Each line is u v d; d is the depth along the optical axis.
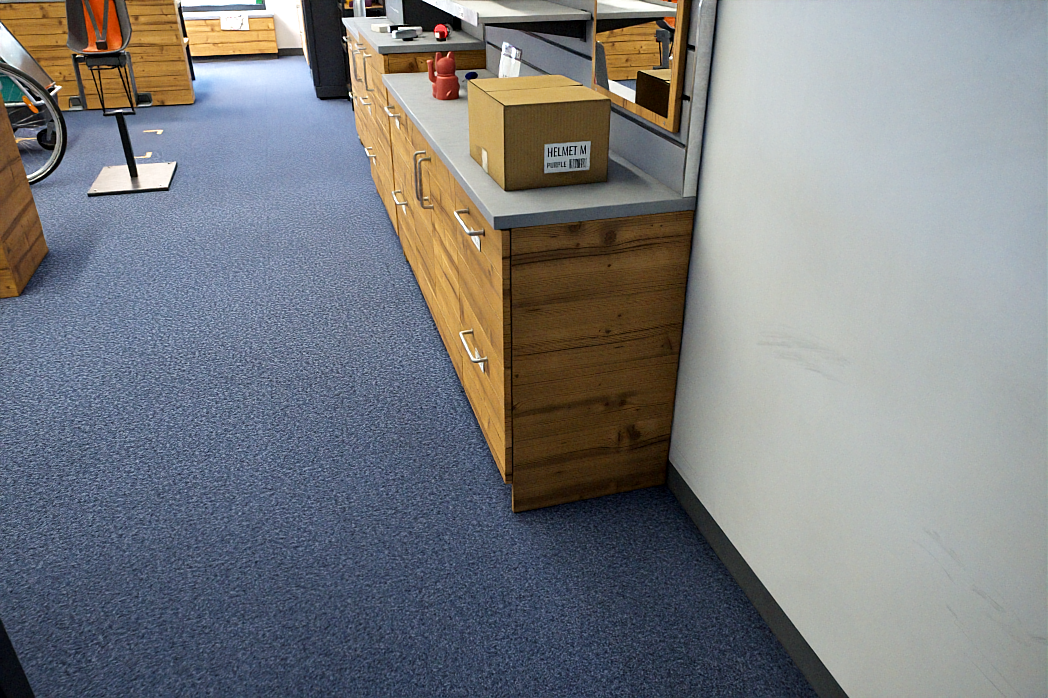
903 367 1.195
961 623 1.151
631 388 1.937
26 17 5.980
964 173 1.037
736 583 1.804
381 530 1.964
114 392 2.546
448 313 2.461
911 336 1.170
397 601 1.759
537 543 1.922
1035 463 0.992
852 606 1.399
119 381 2.607
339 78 6.665
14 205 3.291
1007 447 1.030
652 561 1.867
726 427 1.758
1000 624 1.081
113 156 5.121
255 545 1.918
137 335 2.897
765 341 1.556
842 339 1.325
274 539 1.937
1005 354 1.013
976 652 1.130
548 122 1.729
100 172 4.793
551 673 1.589
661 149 1.807
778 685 1.563
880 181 1.189
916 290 1.148
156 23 6.233
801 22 1.317
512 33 2.828
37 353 2.778
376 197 4.343
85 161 5.016
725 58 1.557
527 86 1.871
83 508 2.041
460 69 3.272
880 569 1.311
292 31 8.888
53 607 1.746
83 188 4.505
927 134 1.088
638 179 1.853
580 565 1.856
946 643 1.186
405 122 2.806
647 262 1.783
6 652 0.938
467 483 2.128
